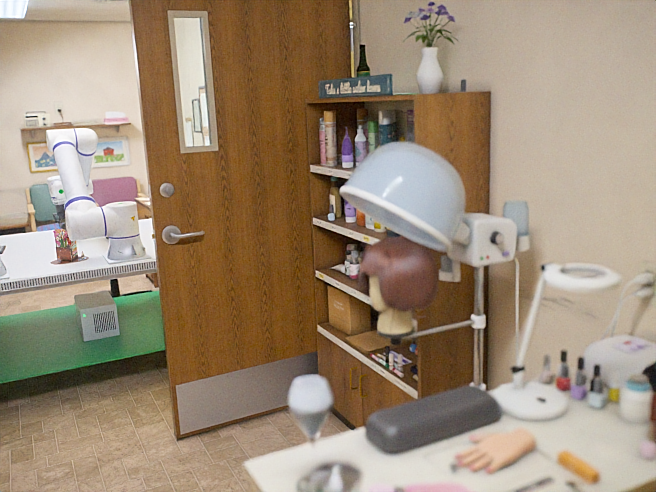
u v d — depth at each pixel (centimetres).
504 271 239.0
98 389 368.6
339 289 321.4
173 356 299.5
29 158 632.9
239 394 318.9
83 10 567.1
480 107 231.1
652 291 182.2
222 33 283.7
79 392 365.8
